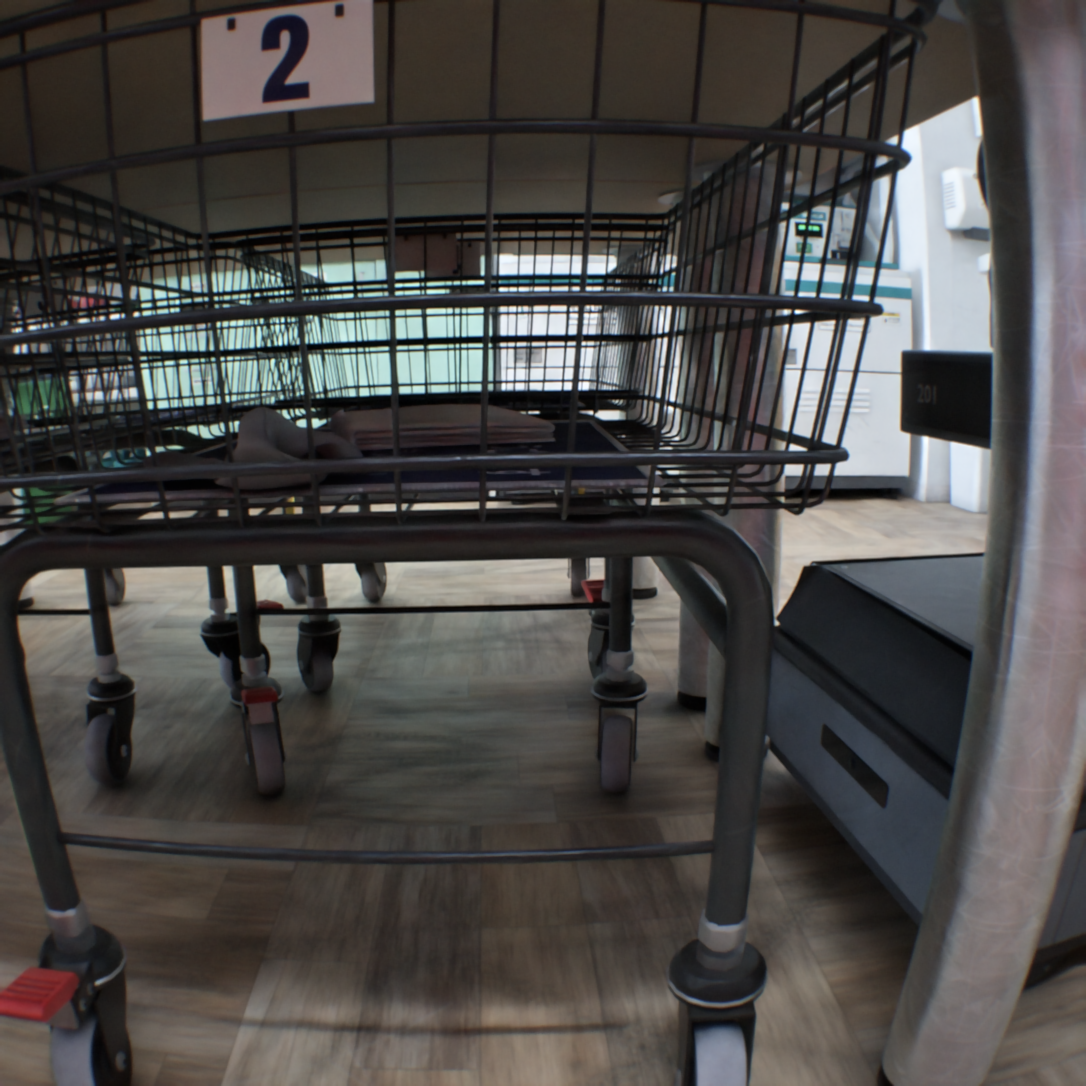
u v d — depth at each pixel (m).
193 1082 0.502
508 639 1.507
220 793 0.949
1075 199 0.321
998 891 0.399
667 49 0.515
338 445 0.445
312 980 0.633
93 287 3.225
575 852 0.464
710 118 0.686
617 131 0.313
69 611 0.947
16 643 0.435
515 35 0.494
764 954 0.652
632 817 0.898
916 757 0.613
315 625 1.196
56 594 1.834
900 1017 0.462
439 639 1.513
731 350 0.912
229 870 0.790
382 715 1.186
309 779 0.993
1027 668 0.378
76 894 0.471
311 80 0.300
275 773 0.915
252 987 0.618
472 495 2.981
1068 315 0.336
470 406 0.827
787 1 0.290
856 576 0.839
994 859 0.399
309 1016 0.588
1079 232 0.324
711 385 1.078
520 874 0.796
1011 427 0.373
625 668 0.964
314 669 1.227
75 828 0.844
